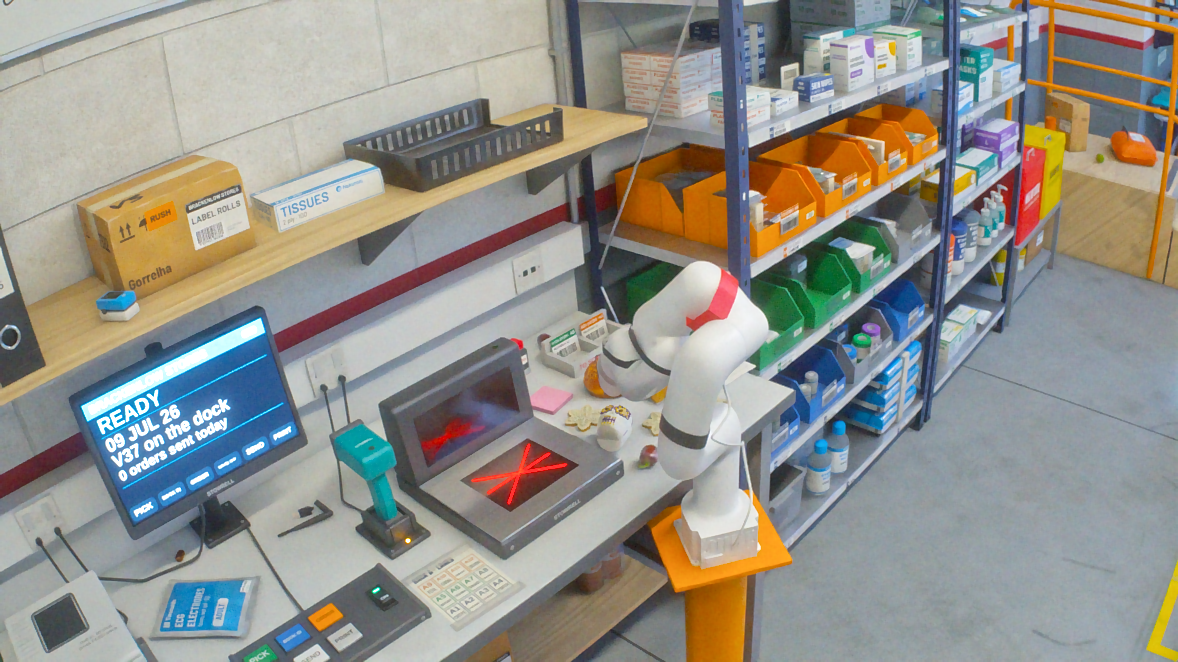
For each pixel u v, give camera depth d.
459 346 1.937
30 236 1.167
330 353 1.629
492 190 1.905
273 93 1.443
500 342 1.660
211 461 1.328
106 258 1.145
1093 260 4.257
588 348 1.987
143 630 1.265
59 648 1.006
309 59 1.475
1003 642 2.157
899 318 2.845
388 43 1.590
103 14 1.136
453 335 1.915
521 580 1.366
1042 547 2.467
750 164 2.132
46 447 1.275
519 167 1.533
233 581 1.356
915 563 2.501
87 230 1.184
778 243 1.961
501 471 1.561
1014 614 2.243
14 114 1.083
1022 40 3.069
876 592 2.417
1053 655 2.074
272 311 1.579
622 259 2.302
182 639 1.251
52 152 1.157
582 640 2.112
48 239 1.194
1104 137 4.726
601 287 2.190
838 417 2.963
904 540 2.600
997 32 4.059
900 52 2.253
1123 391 3.163
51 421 1.274
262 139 1.456
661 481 1.568
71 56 1.129
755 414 1.730
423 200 1.399
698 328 1.297
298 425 1.445
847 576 2.494
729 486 1.453
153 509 1.258
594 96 2.050
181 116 1.321
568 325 2.131
